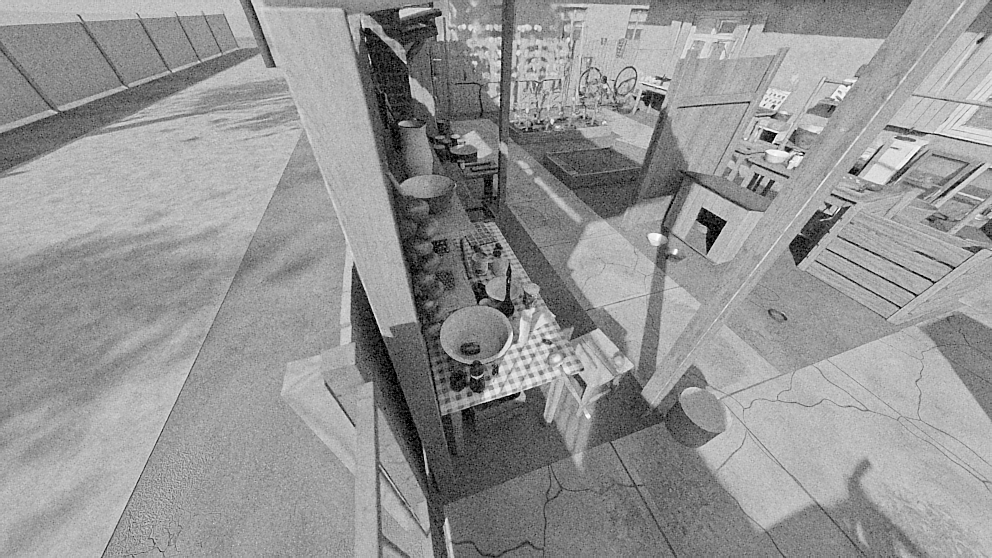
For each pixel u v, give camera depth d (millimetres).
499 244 2154
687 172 3280
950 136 3906
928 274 2450
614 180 4752
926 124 4020
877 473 1805
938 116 3925
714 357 2388
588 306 2777
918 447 1919
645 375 2259
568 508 1648
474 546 1526
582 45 7674
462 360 1353
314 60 386
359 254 581
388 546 504
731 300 1269
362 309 871
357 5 379
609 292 2921
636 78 8234
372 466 474
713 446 1897
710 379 2244
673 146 3238
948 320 2725
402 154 1129
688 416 1762
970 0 659
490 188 4095
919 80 770
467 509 1638
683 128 3130
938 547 1561
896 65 756
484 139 6303
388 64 2473
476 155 4678
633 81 8509
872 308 2787
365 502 440
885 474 1802
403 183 981
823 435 1961
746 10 5709
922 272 2476
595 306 2779
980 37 3557
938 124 3939
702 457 1849
